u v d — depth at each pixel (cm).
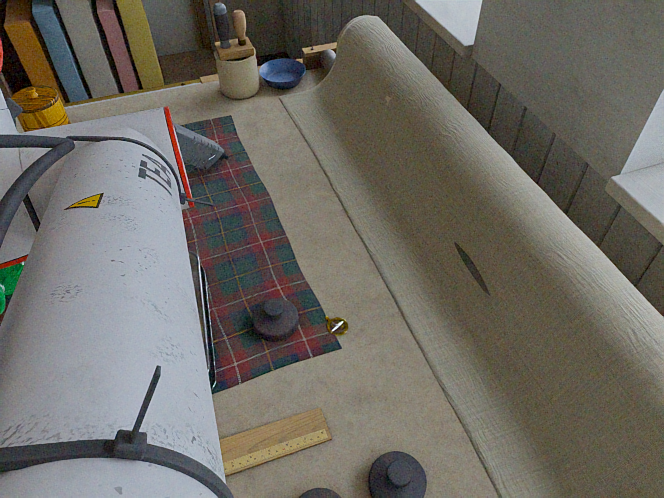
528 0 111.9
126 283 19.2
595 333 68.3
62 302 17.6
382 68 112.5
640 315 67.3
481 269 87.3
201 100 131.7
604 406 66.7
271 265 94.9
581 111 105.7
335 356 82.4
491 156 89.3
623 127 96.9
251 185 109.6
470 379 79.5
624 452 64.8
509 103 127.3
